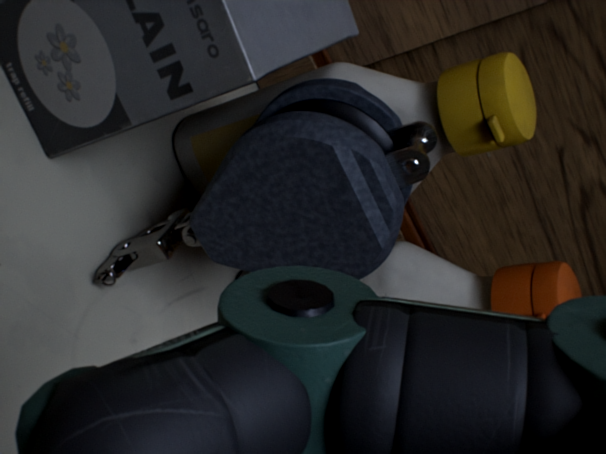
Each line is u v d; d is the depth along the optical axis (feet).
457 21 0.988
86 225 0.849
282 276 0.172
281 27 0.667
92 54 0.701
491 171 1.165
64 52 0.720
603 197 1.111
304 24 0.703
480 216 1.235
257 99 0.899
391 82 0.825
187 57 0.644
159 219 0.951
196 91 0.657
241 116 0.906
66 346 0.799
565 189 1.130
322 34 0.730
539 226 1.198
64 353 0.795
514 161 1.135
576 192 1.125
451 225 1.275
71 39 0.707
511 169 1.147
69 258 0.821
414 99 0.808
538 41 0.992
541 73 1.021
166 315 0.934
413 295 0.868
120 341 0.864
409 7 1.003
